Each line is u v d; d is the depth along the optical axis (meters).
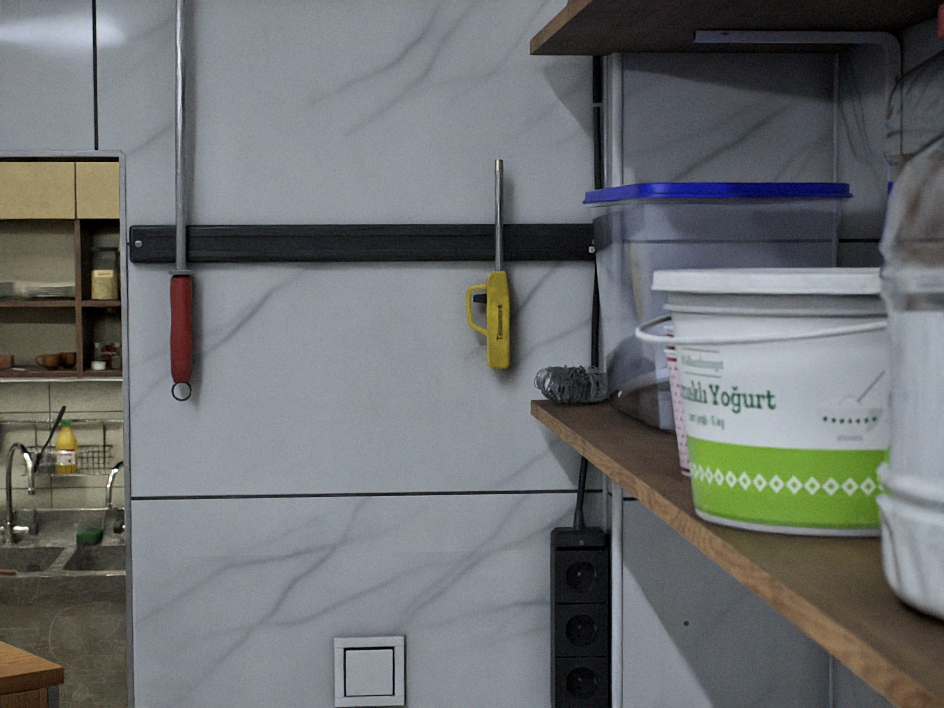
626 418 1.850
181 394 2.078
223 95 2.060
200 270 2.071
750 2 1.605
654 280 1.178
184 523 2.086
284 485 2.095
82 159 2.177
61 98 2.045
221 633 2.098
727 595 2.077
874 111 1.915
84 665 5.174
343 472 2.100
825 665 2.092
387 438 2.102
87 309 5.603
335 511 2.101
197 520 2.087
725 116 2.043
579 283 2.110
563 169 2.100
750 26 1.784
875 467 1.092
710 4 1.617
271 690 2.107
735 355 1.111
